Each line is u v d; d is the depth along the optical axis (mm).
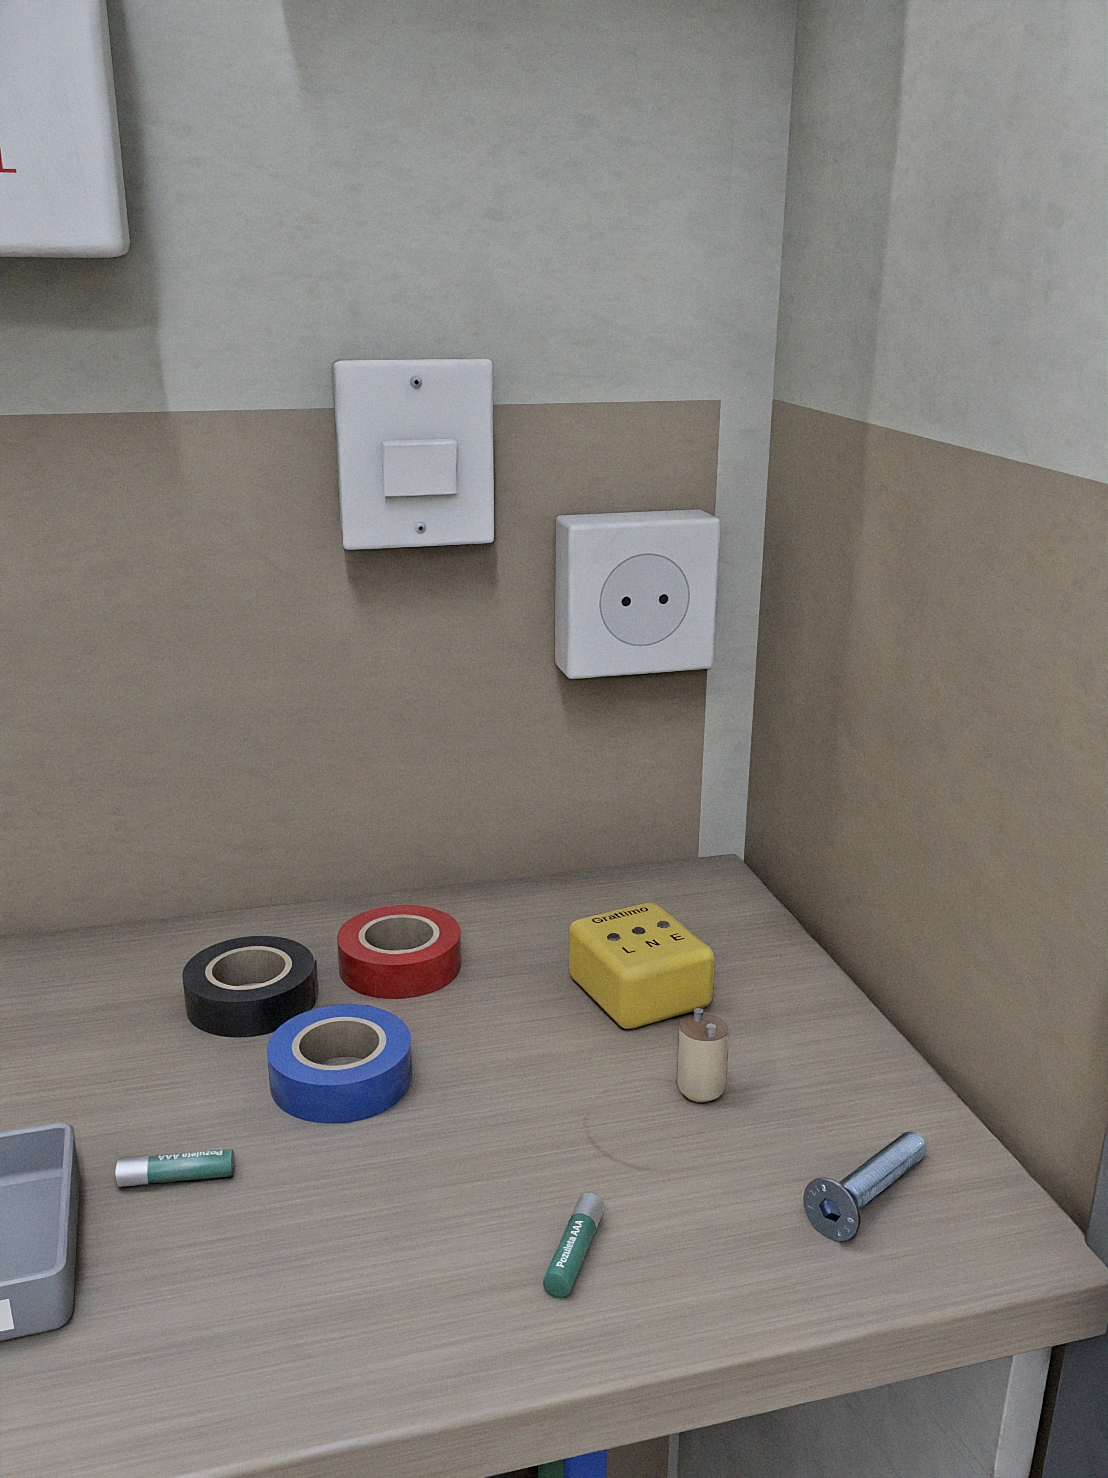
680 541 690
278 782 708
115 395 621
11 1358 431
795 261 669
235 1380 423
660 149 649
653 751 762
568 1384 423
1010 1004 537
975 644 540
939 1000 592
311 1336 441
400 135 616
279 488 656
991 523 522
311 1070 551
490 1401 416
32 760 669
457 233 637
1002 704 525
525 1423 417
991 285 508
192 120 591
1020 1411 527
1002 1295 461
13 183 507
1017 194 488
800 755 712
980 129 507
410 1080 574
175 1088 570
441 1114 554
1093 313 453
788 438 694
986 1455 541
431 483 635
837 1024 622
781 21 644
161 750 685
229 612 670
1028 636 504
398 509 641
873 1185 496
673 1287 463
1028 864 517
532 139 632
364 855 736
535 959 676
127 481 636
